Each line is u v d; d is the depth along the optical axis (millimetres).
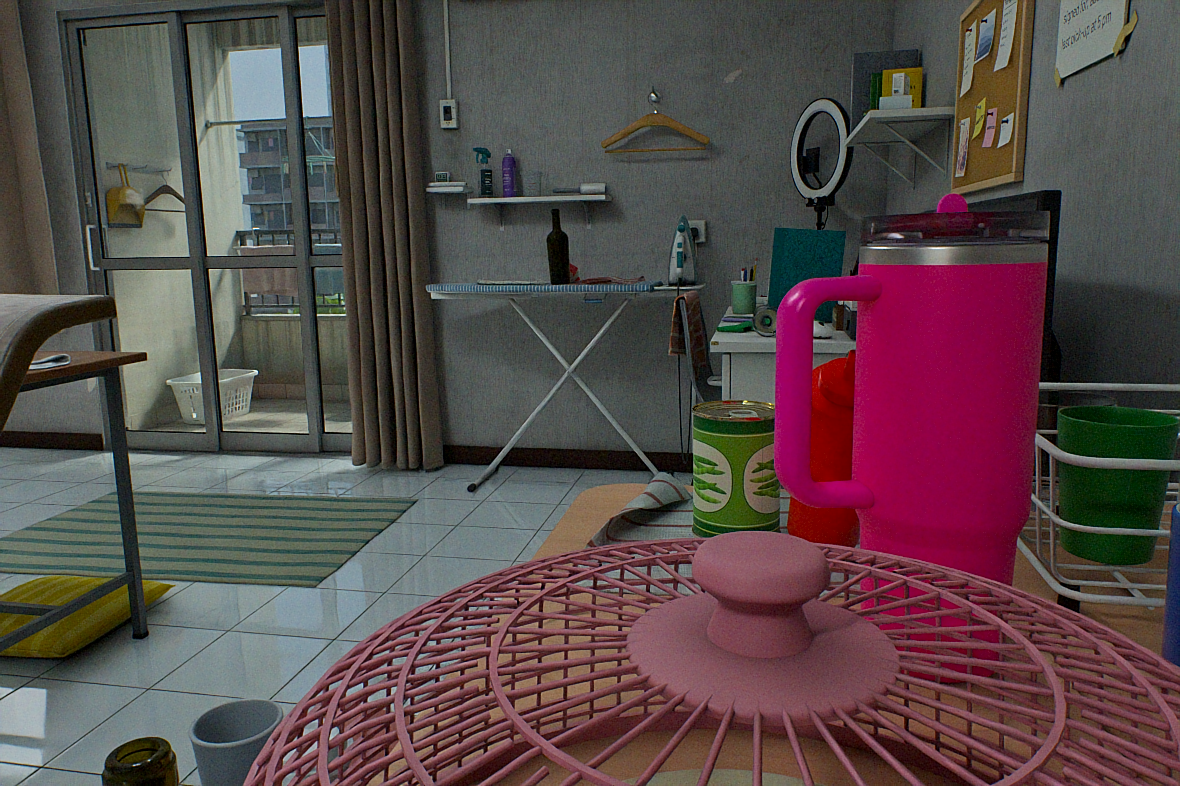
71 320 1016
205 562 2713
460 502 3316
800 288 467
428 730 451
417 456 3770
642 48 3445
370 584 2526
